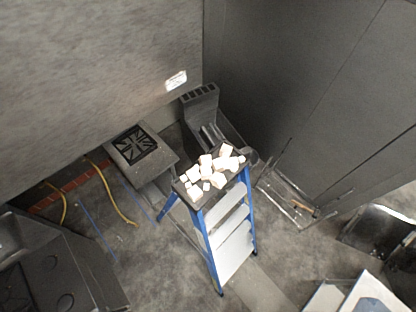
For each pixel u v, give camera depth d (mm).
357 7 1319
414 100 1369
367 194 2056
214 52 2555
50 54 541
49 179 2420
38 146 681
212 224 1252
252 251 2447
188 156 2891
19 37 480
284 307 2250
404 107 1430
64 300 1478
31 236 1499
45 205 2639
